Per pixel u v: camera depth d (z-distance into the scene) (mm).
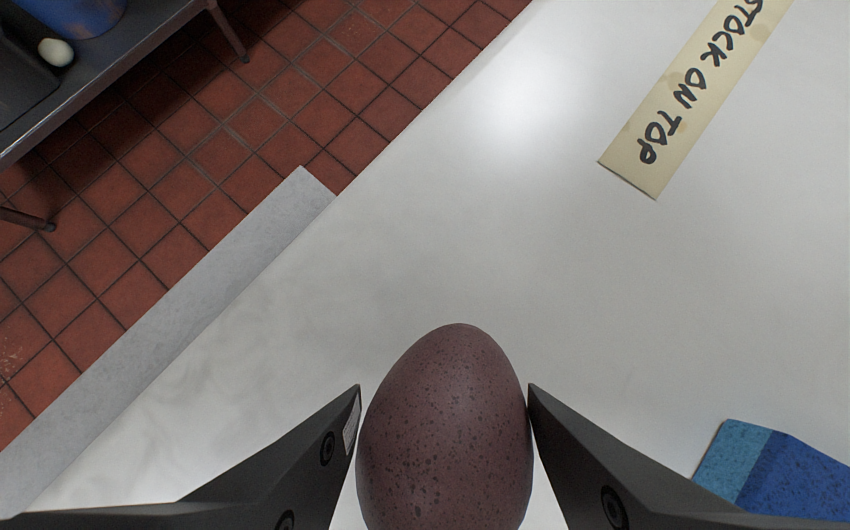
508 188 171
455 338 116
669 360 152
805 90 181
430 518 88
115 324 1006
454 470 90
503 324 156
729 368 151
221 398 151
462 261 163
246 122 1149
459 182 172
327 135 1133
